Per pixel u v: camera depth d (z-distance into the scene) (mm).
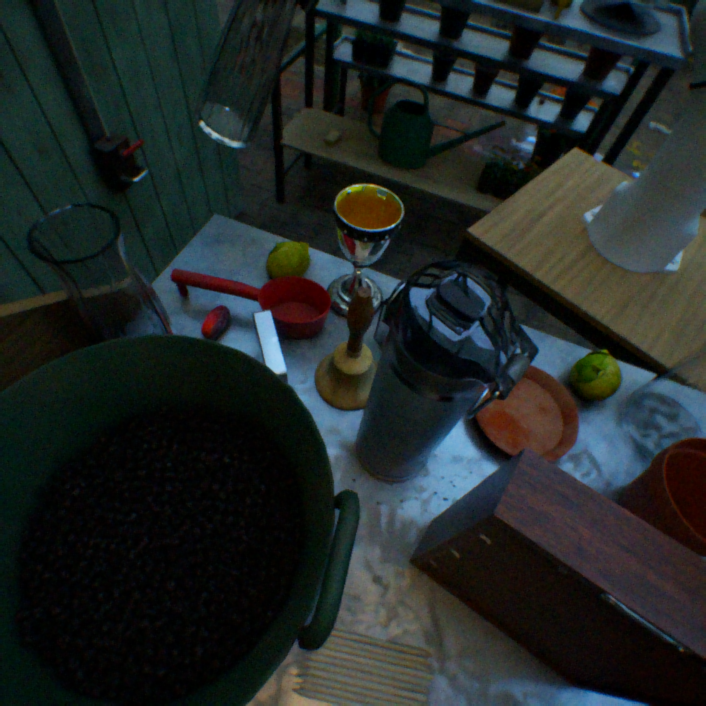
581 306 685
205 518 384
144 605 347
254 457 443
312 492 366
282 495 407
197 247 606
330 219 1934
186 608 344
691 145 593
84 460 416
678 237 689
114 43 1000
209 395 433
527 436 489
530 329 583
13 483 362
